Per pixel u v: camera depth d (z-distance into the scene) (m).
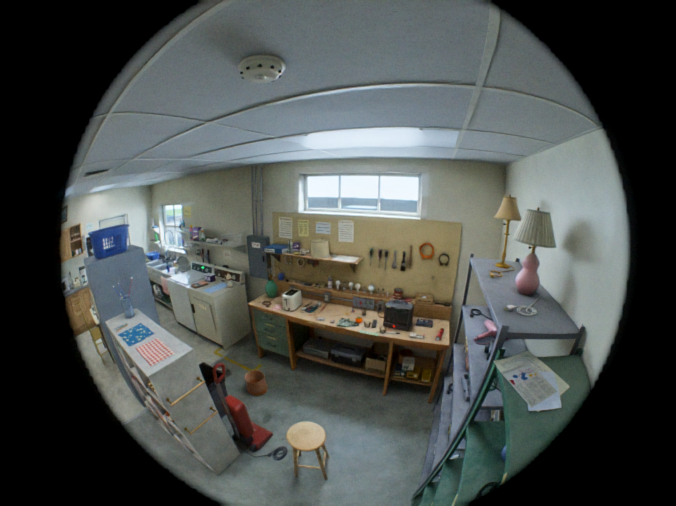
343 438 1.940
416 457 1.640
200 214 3.941
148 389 1.111
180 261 4.124
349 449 1.800
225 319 3.239
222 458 1.346
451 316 2.723
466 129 1.152
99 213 3.258
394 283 2.868
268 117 1.098
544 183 1.218
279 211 3.285
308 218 3.103
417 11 0.303
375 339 2.436
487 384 0.754
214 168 3.192
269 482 1.317
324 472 1.403
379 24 0.374
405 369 2.515
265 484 1.282
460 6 0.241
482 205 2.361
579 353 0.591
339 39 0.447
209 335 3.292
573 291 0.799
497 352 0.746
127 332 1.247
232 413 1.563
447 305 2.569
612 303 0.426
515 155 1.549
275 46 0.459
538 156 1.276
